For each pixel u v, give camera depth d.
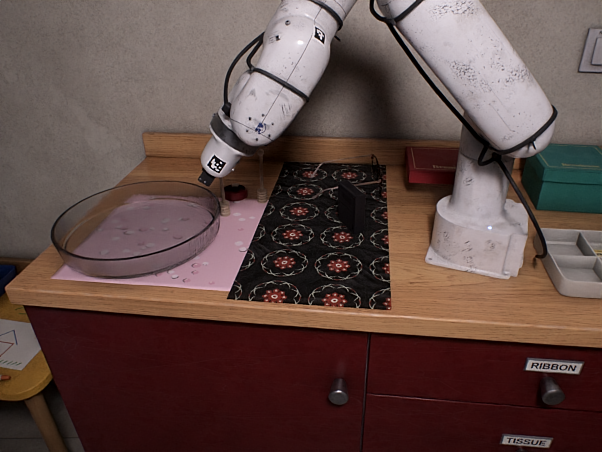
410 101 1.036
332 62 1.015
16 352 1.145
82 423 0.903
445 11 0.478
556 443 0.767
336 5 0.567
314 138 1.091
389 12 0.513
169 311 0.695
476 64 0.502
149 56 1.056
